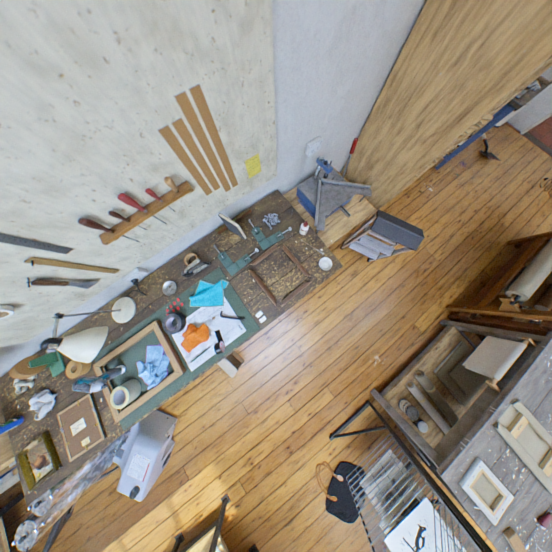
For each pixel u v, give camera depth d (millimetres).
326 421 1510
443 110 752
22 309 593
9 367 852
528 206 2079
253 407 1546
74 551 1257
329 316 1758
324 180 1112
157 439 1260
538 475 762
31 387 820
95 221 500
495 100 612
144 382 828
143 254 794
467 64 615
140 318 915
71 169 381
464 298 1784
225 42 370
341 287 1834
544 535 718
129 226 571
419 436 1011
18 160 316
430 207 2081
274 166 884
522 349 999
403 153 1021
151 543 1276
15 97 260
